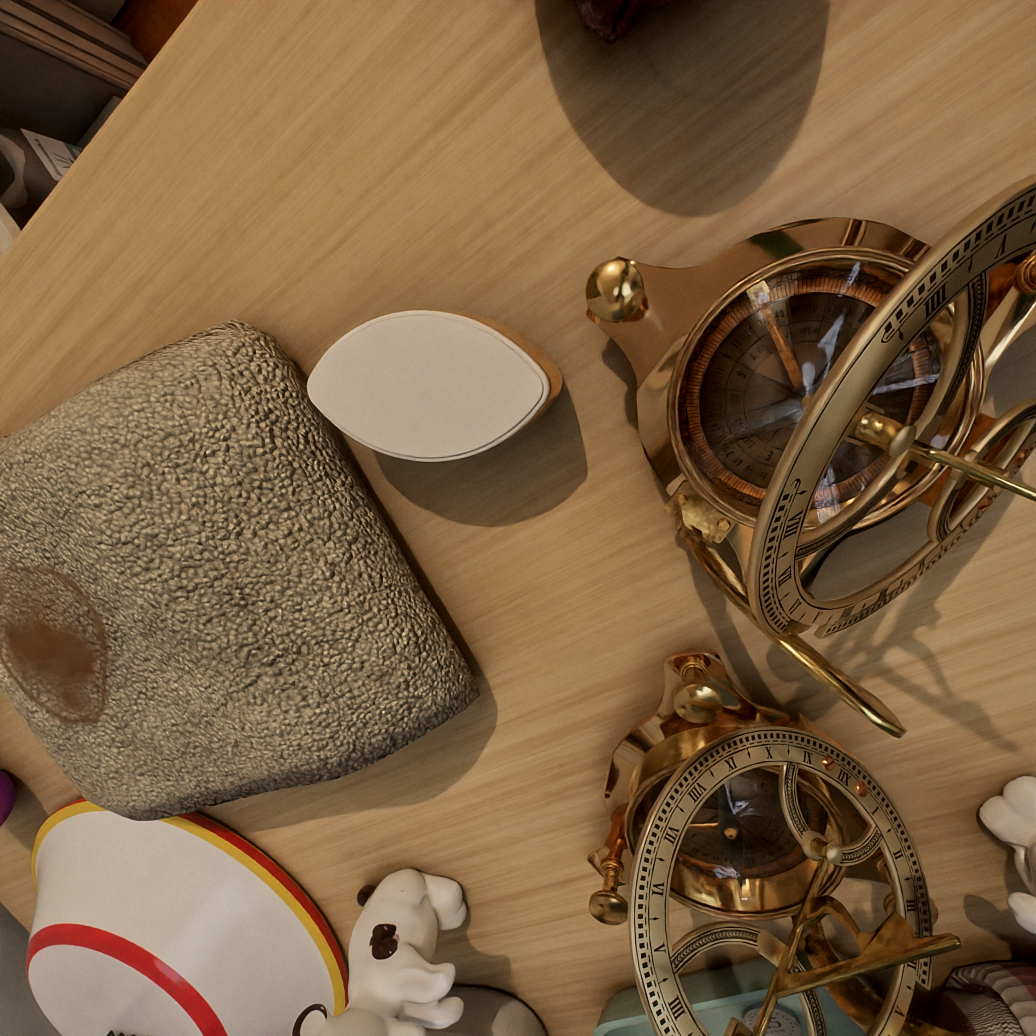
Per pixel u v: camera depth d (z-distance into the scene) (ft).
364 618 0.613
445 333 0.509
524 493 0.642
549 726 0.742
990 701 0.599
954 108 0.451
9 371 0.753
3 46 2.631
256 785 0.699
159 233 0.640
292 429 0.592
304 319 0.634
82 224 0.659
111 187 0.635
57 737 0.747
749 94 0.478
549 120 0.517
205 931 0.911
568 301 0.564
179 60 0.574
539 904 0.855
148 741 0.712
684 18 0.471
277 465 0.579
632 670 0.686
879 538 0.571
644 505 0.615
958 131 0.455
